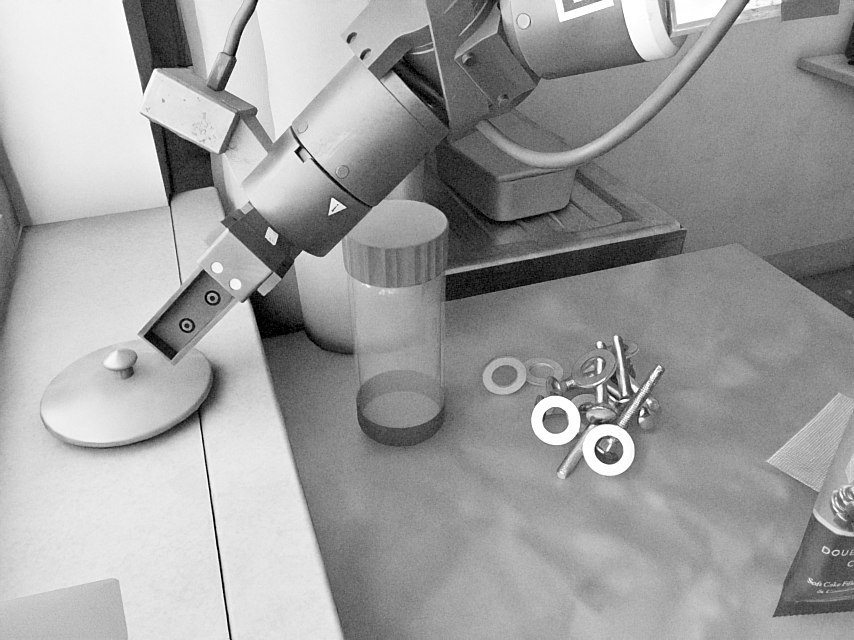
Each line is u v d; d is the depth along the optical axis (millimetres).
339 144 327
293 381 606
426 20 298
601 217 877
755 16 257
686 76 243
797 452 530
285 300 647
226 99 343
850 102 2045
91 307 483
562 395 548
